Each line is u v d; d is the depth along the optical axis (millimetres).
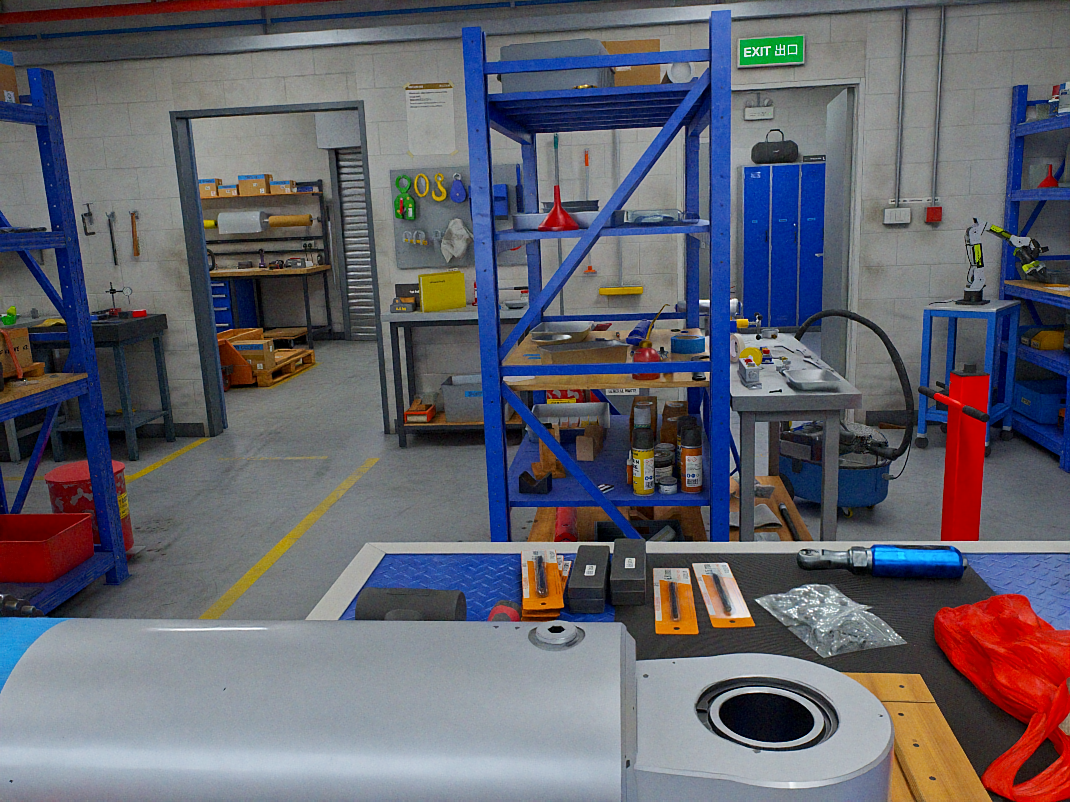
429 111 5528
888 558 1222
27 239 3161
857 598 1179
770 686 622
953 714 908
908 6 5084
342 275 10538
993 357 4770
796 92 9671
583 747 528
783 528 3129
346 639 593
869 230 5414
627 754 529
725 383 2499
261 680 569
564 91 2453
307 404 7090
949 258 5401
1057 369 4678
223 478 5126
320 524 4281
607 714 534
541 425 2612
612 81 2929
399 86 5515
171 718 560
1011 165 5193
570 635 577
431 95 5506
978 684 937
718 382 2500
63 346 5462
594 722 532
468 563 1363
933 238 5386
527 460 3163
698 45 5287
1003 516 3998
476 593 1256
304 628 611
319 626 614
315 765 542
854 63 5221
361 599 1116
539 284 3712
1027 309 5419
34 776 562
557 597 1180
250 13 5512
